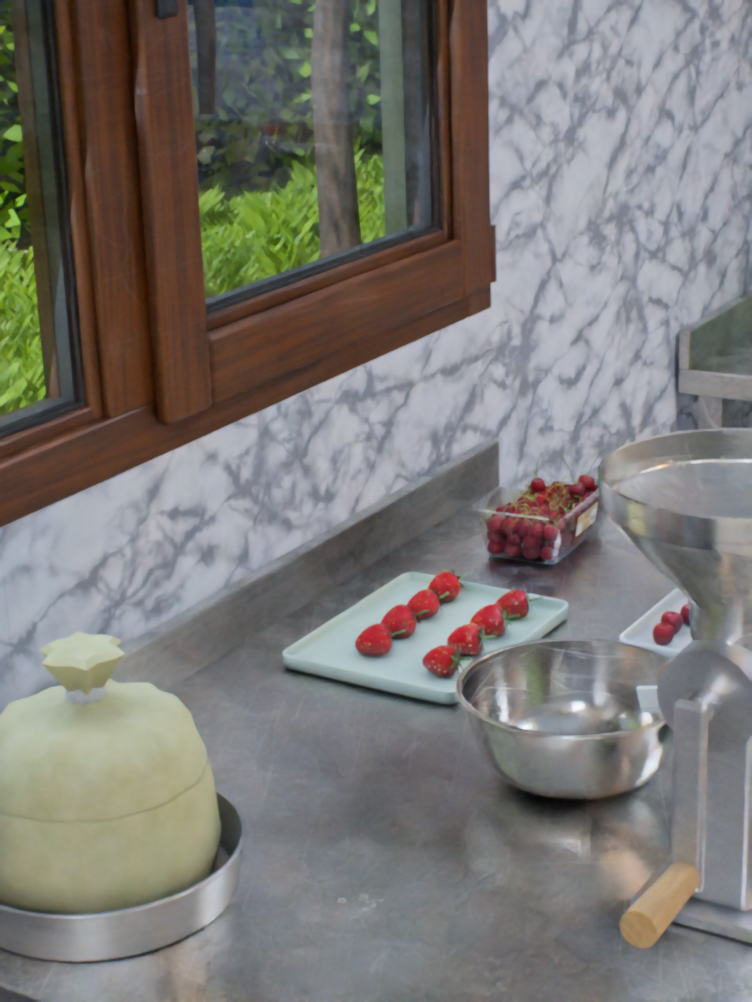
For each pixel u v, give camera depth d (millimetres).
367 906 1453
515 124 2339
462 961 1377
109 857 1382
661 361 2850
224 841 1538
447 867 1504
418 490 2210
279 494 2006
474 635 1869
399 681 1803
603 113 2550
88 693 1421
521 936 1406
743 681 1318
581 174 2519
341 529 2079
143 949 1397
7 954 1405
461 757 1684
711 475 1425
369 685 1824
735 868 1396
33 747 1394
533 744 1547
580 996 1331
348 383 2092
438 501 2256
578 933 1408
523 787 1585
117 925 1379
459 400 2319
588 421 2655
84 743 1391
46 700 1449
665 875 1329
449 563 2137
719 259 2992
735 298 3077
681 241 2848
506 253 2369
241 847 1456
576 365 2594
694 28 2772
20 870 1393
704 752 1313
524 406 2475
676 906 1307
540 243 2446
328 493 2090
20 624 1678
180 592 1879
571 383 2588
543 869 1497
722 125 2920
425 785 1636
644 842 1532
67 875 1380
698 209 2887
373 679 1819
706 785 1388
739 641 1336
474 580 2086
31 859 1387
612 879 1479
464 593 2040
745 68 2967
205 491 1890
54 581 1710
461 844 1538
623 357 2726
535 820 1572
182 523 1864
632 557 2137
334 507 2105
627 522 1291
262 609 1962
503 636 1929
